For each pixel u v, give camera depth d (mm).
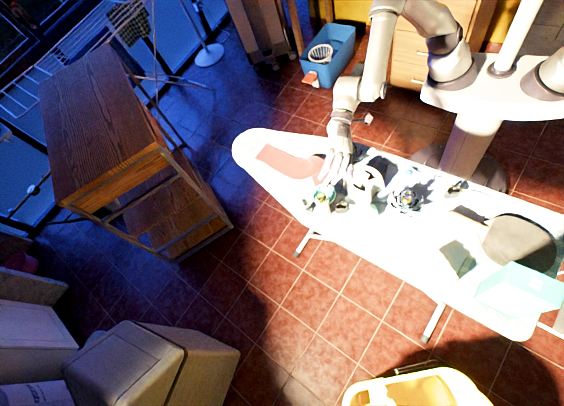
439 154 1746
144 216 1755
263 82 2702
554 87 969
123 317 2057
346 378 1513
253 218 2096
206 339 1648
